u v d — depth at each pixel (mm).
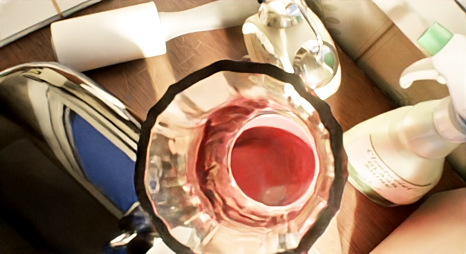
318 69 384
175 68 500
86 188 302
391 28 462
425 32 273
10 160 301
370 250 479
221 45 512
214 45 511
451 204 424
